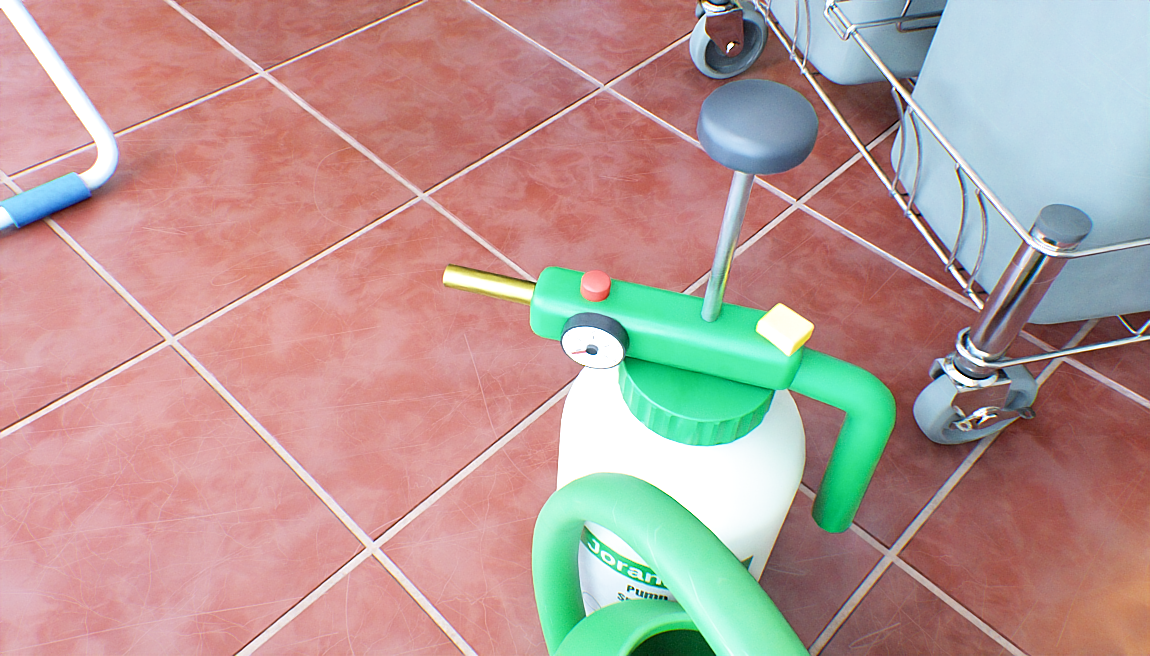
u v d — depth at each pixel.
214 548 0.645
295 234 0.844
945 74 0.663
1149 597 0.656
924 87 0.692
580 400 0.493
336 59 1.020
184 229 0.842
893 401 0.446
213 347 0.756
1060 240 0.552
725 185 0.915
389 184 0.894
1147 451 0.732
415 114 0.966
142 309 0.781
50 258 0.811
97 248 0.822
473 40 1.058
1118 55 0.525
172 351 0.752
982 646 0.626
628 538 0.352
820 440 0.722
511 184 0.902
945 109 0.667
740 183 0.367
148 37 1.025
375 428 0.711
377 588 0.630
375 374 0.745
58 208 0.842
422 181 0.899
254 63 1.008
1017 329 0.612
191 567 0.636
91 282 0.796
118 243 0.827
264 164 0.904
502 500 0.675
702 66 1.005
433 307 0.794
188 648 0.602
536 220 0.871
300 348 0.759
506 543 0.654
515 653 0.605
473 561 0.644
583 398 0.492
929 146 0.692
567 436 0.491
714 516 0.456
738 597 0.319
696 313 0.434
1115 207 0.566
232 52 1.020
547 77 1.019
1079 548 0.676
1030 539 0.678
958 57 0.646
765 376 0.432
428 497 0.676
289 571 0.636
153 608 0.618
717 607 0.317
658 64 1.044
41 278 0.796
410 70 1.015
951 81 0.656
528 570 0.642
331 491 0.675
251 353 0.754
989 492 0.700
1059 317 0.642
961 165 0.606
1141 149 0.536
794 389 0.442
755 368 0.429
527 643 0.610
